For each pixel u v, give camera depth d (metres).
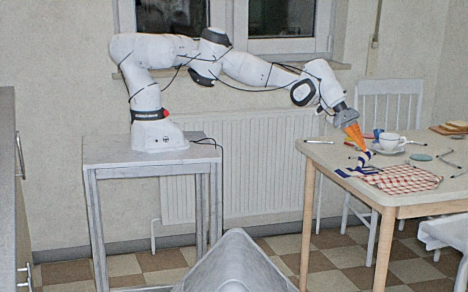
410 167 2.314
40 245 3.222
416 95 3.488
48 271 3.173
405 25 3.273
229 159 3.220
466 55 3.216
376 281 2.235
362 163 2.224
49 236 3.215
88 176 2.091
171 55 2.051
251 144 3.215
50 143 2.998
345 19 3.177
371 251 3.214
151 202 3.300
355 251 3.426
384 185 2.107
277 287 1.471
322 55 3.344
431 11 3.281
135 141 2.213
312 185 2.706
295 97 2.265
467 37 3.190
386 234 2.136
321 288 3.039
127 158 2.131
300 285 2.960
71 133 3.006
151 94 2.137
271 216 3.566
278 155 3.292
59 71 2.860
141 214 3.314
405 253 3.409
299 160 3.348
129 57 2.086
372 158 2.278
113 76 2.900
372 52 3.277
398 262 3.307
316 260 3.319
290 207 3.467
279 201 3.428
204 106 3.145
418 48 3.357
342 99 2.220
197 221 2.626
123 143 2.300
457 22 3.247
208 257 1.522
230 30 3.135
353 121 2.253
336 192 3.625
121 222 3.301
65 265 3.236
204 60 2.183
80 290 2.997
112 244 3.329
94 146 2.260
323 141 2.598
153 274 3.154
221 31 2.278
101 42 2.857
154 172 2.128
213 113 3.089
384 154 2.466
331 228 3.714
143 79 2.133
